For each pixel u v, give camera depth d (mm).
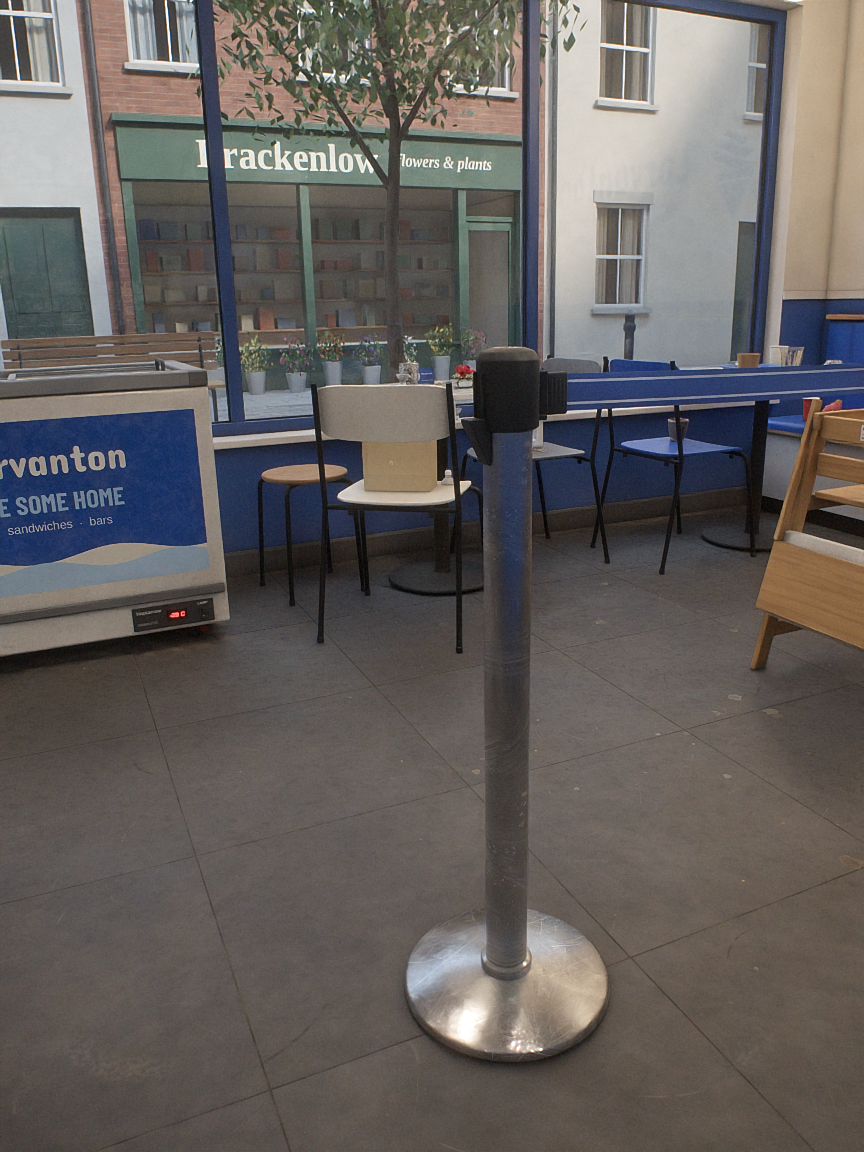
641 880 1603
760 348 4452
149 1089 1184
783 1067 1193
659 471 4263
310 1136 1111
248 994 1353
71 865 1682
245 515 3476
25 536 2492
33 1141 1106
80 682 2530
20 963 1423
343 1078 1198
